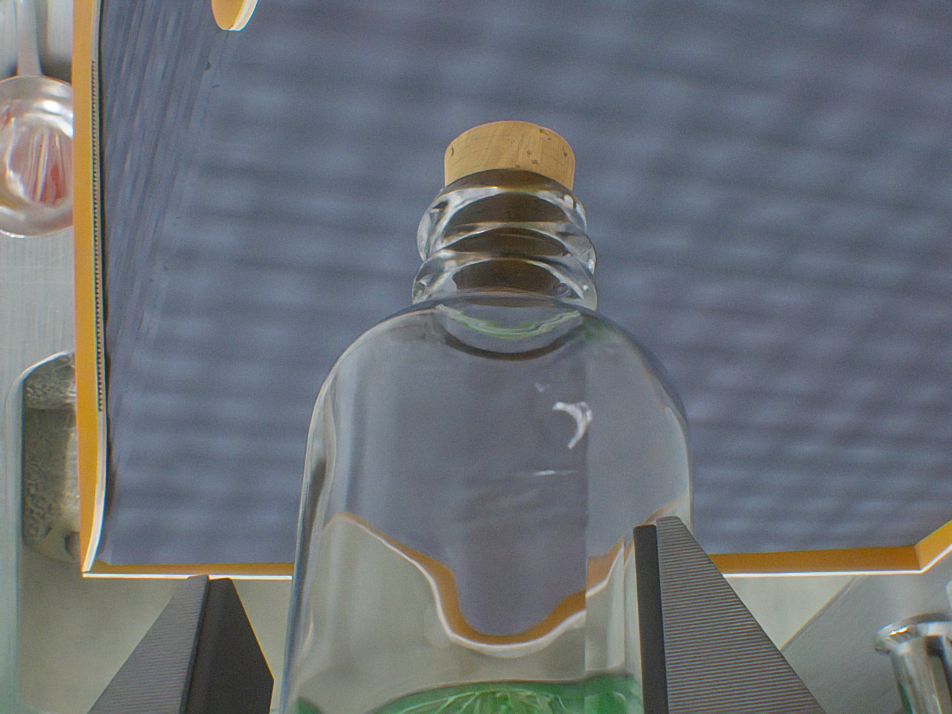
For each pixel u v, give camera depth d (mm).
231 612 147
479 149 195
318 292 303
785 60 260
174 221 283
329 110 262
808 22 251
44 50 471
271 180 276
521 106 266
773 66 261
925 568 426
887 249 308
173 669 140
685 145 278
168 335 308
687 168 283
